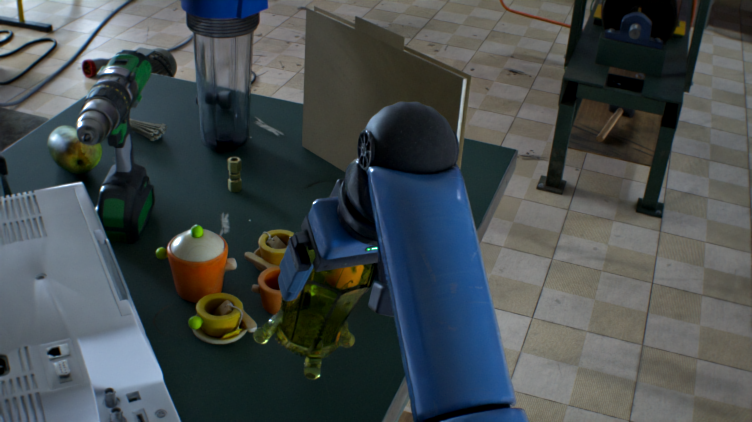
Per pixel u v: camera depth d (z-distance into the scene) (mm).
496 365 625
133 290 1115
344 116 1357
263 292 1076
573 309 2465
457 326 626
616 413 2119
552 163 2973
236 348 1036
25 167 1356
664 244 2775
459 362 616
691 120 3589
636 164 3222
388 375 1014
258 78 3648
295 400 970
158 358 1011
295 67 3765
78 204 1021
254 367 1011
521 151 3245
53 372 782
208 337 1034
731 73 4084
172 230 1235
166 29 4071
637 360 2292
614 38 2838
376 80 1275
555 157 2959
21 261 919
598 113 3223
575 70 2832
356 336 1069
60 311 855
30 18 4133
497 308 2450
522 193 2989
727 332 2409
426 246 648
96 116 1044
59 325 838
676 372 2257
